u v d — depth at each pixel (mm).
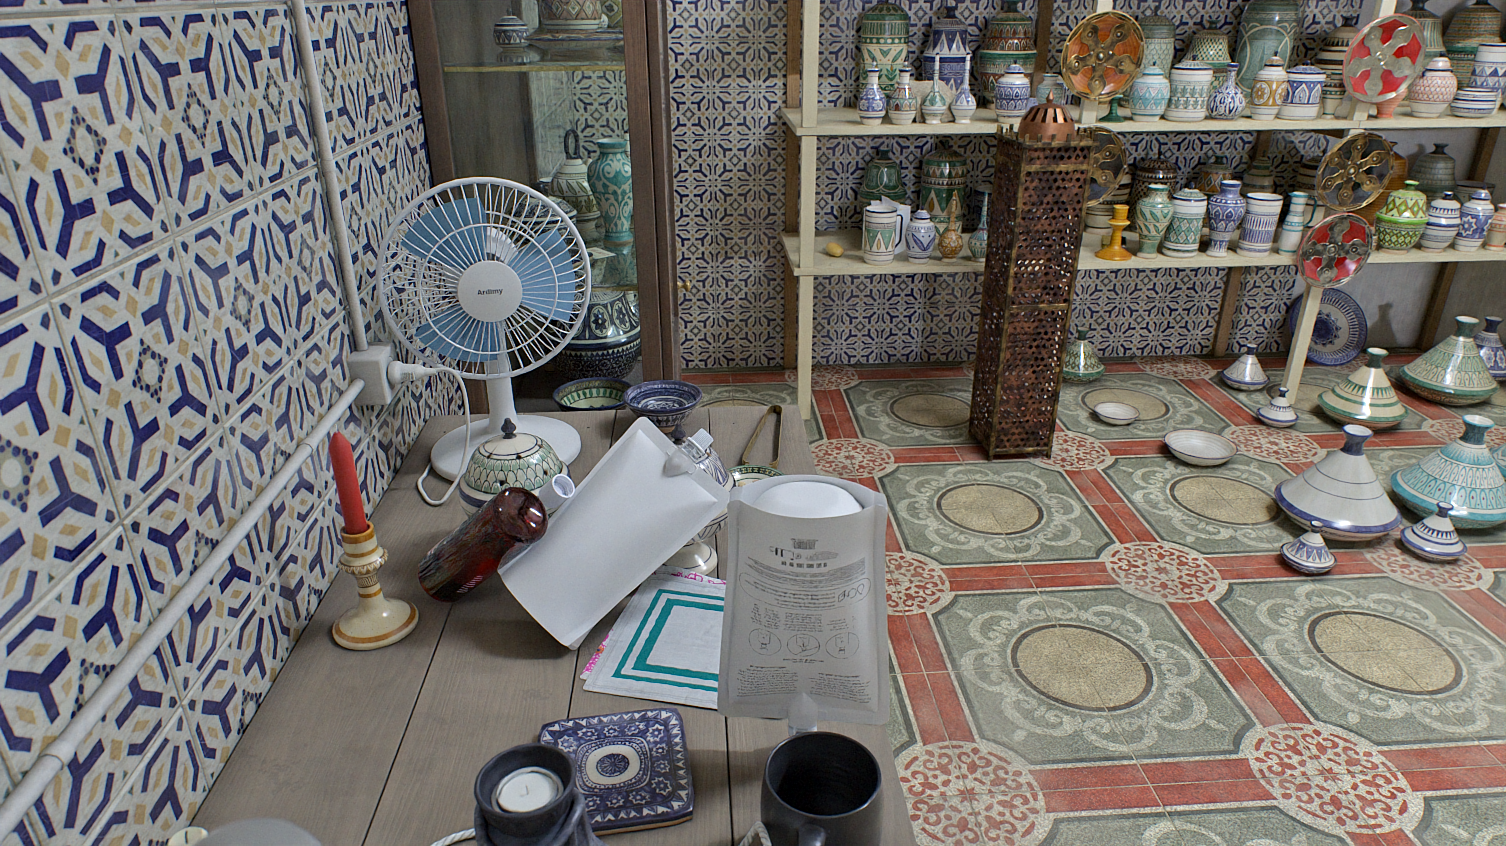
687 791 790
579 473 1327
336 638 984
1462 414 3565
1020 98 3107
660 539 982
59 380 640
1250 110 3242
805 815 664
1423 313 4145
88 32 683
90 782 658
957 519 2878
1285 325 4124
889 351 4038
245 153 919
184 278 805
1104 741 2036
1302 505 2760
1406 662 2269
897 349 4037
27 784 581
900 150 3689
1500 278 4101
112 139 707
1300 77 3159
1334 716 2103
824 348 4012
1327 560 2584
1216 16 3563
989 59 3408
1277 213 3335
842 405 3656
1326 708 2126
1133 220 3732
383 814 783
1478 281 4099
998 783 1930
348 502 940
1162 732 2060
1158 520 2870
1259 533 2803
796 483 757
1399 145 3825
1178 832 1819
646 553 980
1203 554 2699
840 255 3412
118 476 702
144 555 731
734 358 4003
